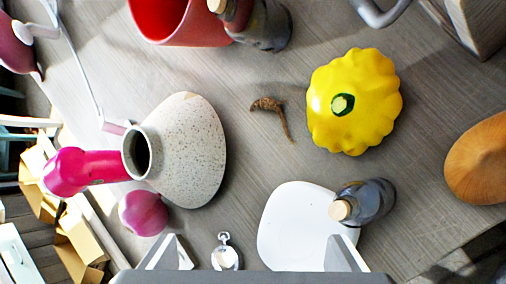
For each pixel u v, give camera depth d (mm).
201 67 410
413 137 288
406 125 289
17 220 2238
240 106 392
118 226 2069
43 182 478
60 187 467
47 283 2113
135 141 414
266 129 380
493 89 253
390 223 324
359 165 327
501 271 783
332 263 156
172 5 359
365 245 347
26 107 2429
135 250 2027
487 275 913
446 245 297
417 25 268
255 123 387
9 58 614
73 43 564
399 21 274
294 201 349
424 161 288
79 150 457
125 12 465
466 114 262
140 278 110
